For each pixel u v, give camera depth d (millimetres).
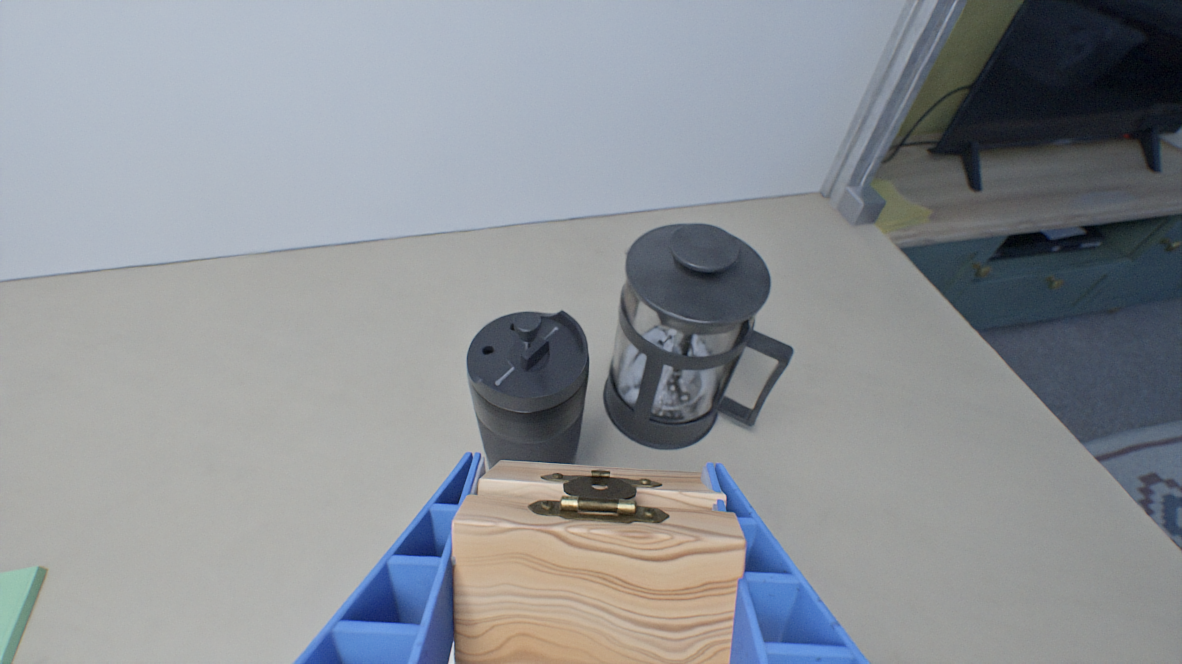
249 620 374
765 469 469
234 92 488
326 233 620
